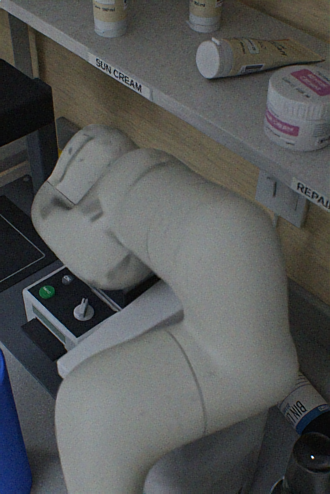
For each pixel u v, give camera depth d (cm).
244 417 47.1
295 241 99.9
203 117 65.6
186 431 44.5
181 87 69.3
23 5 81.5
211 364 44.7
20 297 108.5
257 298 43.4
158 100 69.6
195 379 44.4
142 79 70.2
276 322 44.8
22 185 128.2
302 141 61.1
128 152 61.4
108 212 52.7
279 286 44.4
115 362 44.3
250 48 68.7
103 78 117.3
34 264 113.4
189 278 43.4
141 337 46.7
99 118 124.4
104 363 44.4
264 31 78.4
